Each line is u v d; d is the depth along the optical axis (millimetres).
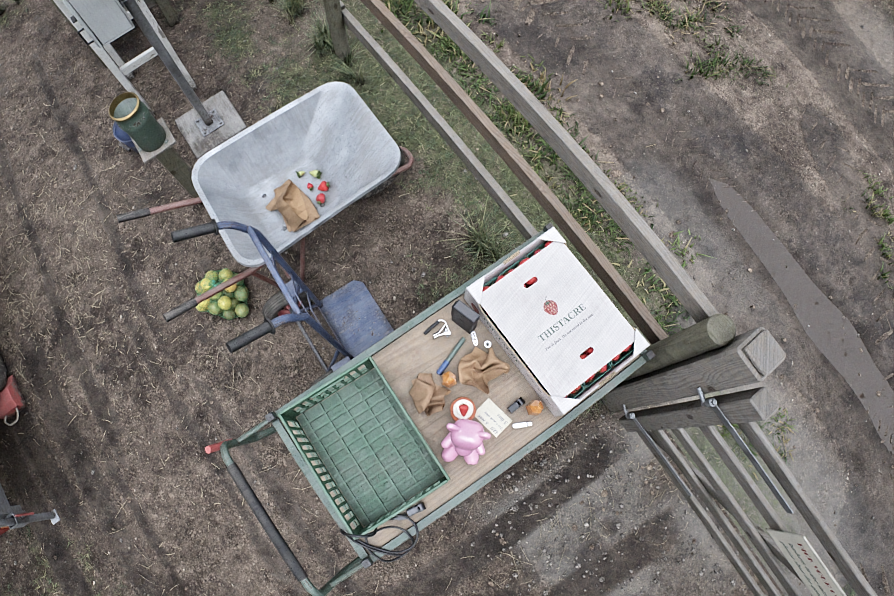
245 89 2977
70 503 2373
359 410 1610
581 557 2319
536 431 1594
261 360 2565
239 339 1396
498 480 2416
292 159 2431
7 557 2289
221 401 2513
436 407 1577
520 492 2398
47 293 2660
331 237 2728
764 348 1256
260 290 2657
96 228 2756
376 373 1639
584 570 2303
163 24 3134
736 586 2259
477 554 2330
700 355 1555
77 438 2458
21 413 2489
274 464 2437
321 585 2290
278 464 2437
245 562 2315
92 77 3037
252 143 2277
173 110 2950
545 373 1524
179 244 2726
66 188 2827
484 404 1616
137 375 2544
